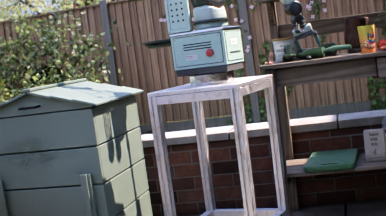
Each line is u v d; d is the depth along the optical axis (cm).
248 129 345.0
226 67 263.5
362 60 283.0
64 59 785.8
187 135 354.2
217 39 262.8
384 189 332.3
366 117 328.3
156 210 364.7
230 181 352.1
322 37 758.2
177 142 354.2
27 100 289.8
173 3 269.6
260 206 349.7
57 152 289.4
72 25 712.2
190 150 355.5
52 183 292.0
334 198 339.3
